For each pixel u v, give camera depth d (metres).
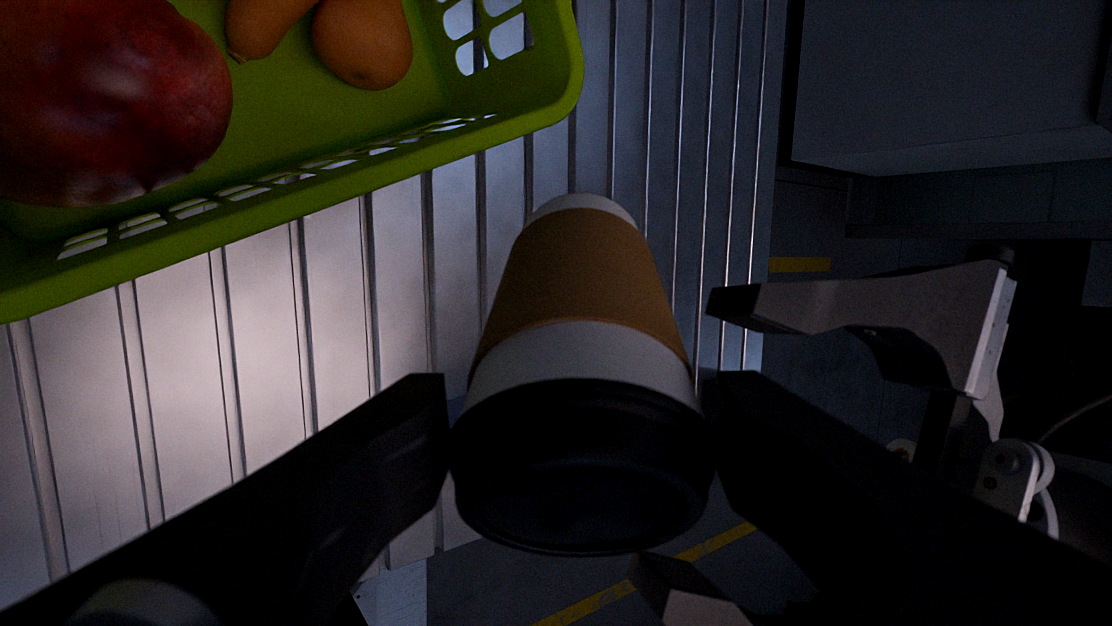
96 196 0.272
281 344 0.414
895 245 2.708
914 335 0.159
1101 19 1.252
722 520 2.131
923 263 2.946
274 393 0.416
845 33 1.707
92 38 0.228
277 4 0.338
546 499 0.122
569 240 0.154
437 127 0.388
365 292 0.458
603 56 0.557
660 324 0.134
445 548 0.527
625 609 1.853
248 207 0.265
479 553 1.455
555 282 0.138
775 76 0.733
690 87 0.639
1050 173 1.827
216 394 0.393
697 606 0.143
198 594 0.071
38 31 0.220
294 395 0.425
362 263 0.442
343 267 0.433
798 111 1.849
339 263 0.431
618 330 0.125
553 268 0.144
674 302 0.676
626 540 0.140
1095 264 4.201
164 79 0.247
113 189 0.270
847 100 1.718
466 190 0.487
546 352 0.119
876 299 0.154
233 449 0.416
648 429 0.108
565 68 0.366
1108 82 1.223
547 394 0.110
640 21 0.580
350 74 0.380
